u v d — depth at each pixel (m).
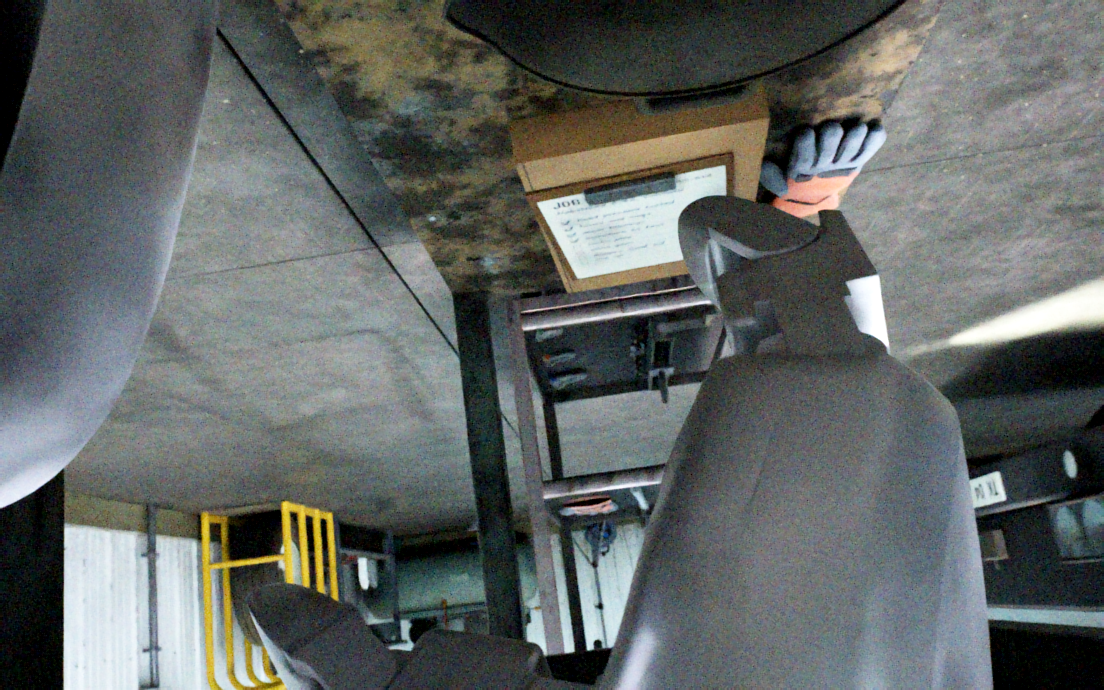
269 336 2.423
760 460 0.129
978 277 2.721
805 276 0.174
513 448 4.596
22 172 0.123
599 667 1.375
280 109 1.391
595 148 0.987
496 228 1.290
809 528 0.117
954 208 2.148
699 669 0.113
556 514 2.419
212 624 5.218
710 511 0.126
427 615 8.081
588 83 0.782
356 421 3.547
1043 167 1.979
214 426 3.331
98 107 0.135
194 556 5.363
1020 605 3.808
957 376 4.221
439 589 8.046
